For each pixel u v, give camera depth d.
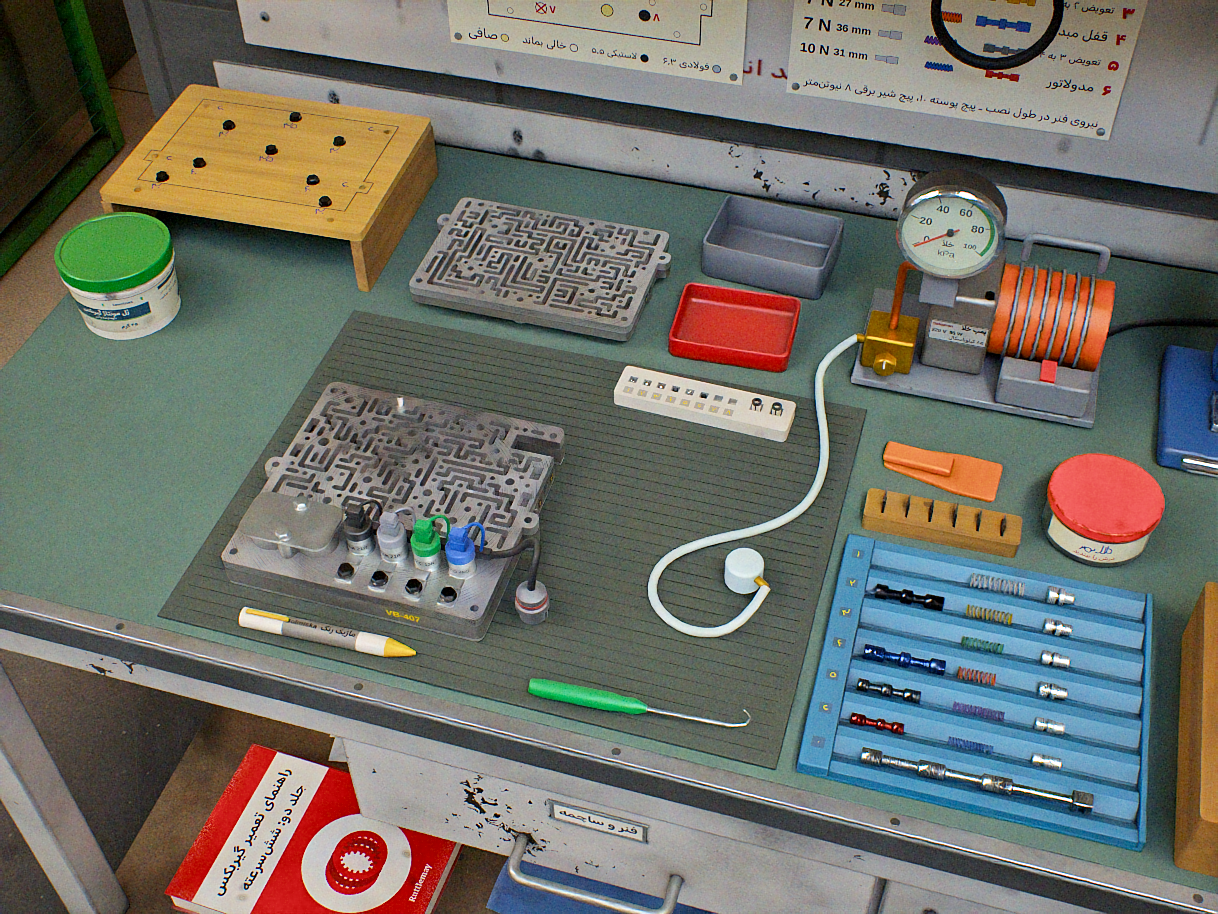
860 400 1.282
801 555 1.156
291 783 1.736
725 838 1.091
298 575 1.111
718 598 1.127
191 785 1.777
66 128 3.169
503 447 1.203
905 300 1.354
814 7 1.303
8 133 3.000
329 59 1.543
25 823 1.471
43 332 1.358
